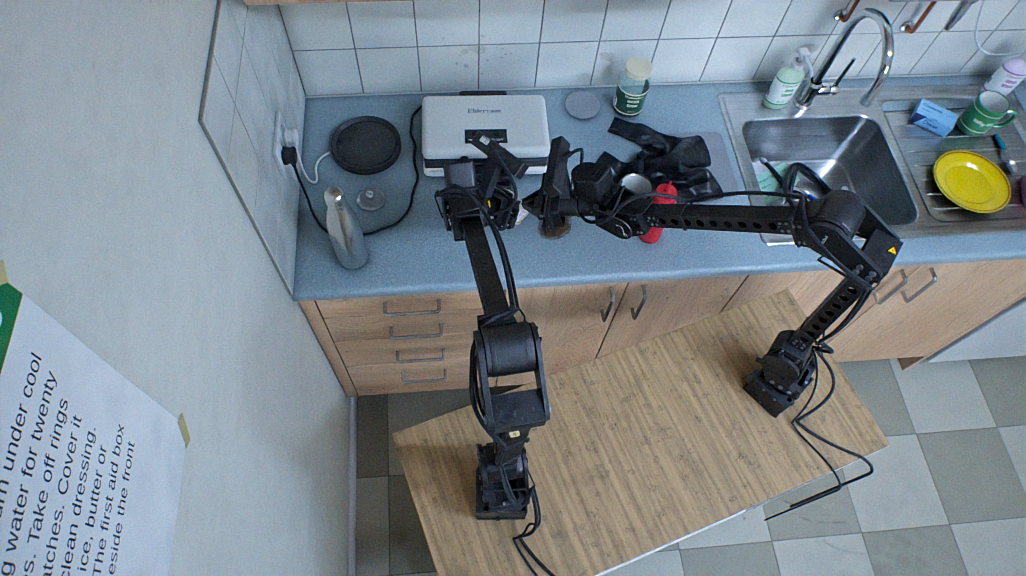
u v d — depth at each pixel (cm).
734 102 181.0
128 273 75.0
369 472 221.0
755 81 185.0
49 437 58.4
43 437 57.6
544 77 177.7
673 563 211.7
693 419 142.2
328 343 179.1
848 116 180.7
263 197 129.5
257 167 126.6
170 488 81.5
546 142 158.3
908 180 171.1
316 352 175.2
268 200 133.0
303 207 160.4
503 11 157.7
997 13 170.9
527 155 158.5
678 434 140.5
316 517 163.4
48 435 58.3
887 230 101.5
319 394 175.9
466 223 115.0
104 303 69.4
